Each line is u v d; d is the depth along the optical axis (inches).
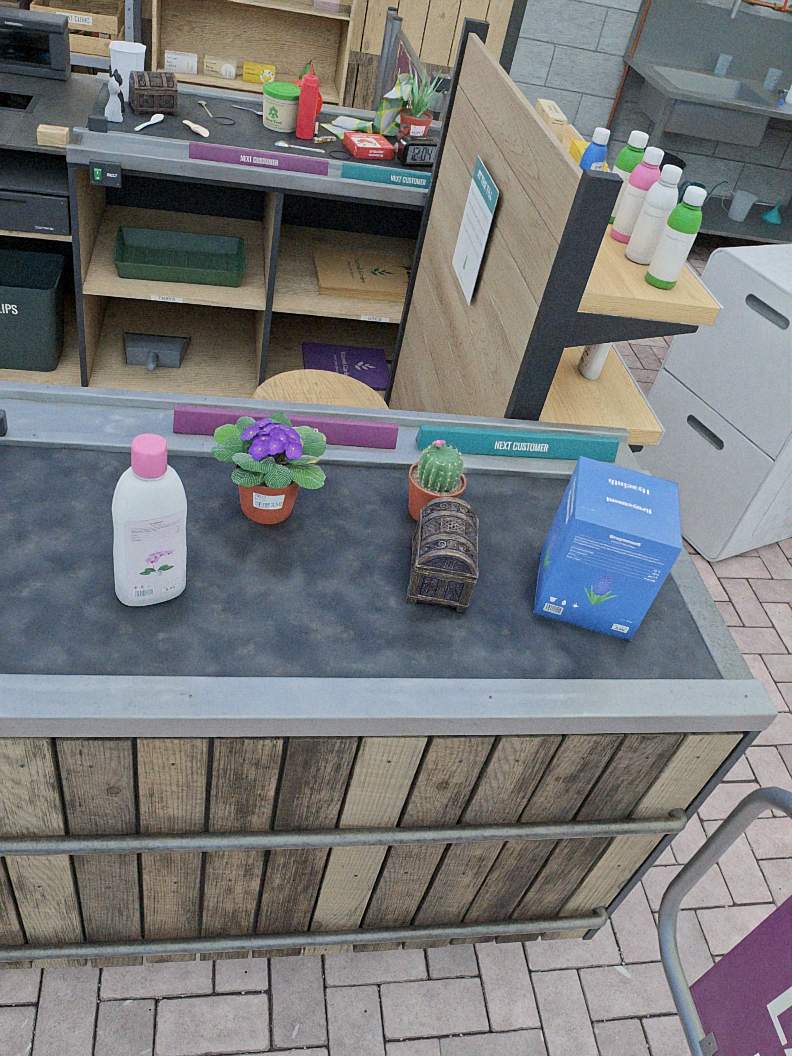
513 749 45.83
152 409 57.67
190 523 49.98
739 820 44.06
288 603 46.82
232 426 50.22
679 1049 65.56
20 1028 58.60
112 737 40.85
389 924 59.91
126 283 99.97
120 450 53.52
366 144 99.49
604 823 51.50
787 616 105.66
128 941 55.00
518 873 56.96
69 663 41.37
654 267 61.26
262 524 51.03
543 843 54.34
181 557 43.82
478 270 73.78
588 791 50.40
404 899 57.33
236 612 45.67
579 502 45.86
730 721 46.48
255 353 119.24
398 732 42.91
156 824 46.62
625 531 44.75
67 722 38.91
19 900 50.66
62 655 41.63
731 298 98.68
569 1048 64.25
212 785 44.57
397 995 64.91
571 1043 64.55
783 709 94.00
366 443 58.69
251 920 56.56
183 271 100.88
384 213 120.66
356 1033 62.44
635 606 47.73
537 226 62.08
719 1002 45.25
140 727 39.87
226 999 62.54
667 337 156.96
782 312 93.30
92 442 52.98
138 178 112.87
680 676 48.11
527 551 53.60
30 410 55.27
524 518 55.95
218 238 108.29
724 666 49.21
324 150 99.46
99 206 107.93
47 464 51.45
